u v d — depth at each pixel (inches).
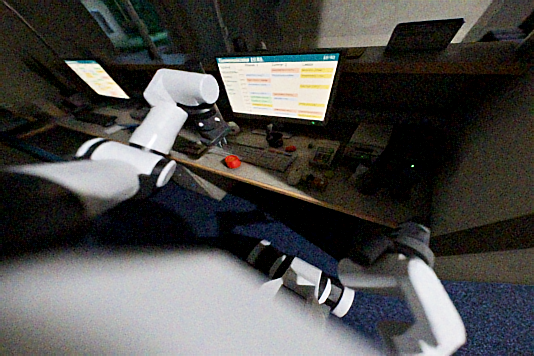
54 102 66.30
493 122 18.48
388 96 30.67
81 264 2.06
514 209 12.03
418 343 7.46
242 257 45.24
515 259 11.21
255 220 52.62
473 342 30.51
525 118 14.96
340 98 34.59
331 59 21.91
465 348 30.12
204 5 79.73
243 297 2.24
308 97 27.64
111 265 2.10
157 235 52.63
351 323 33.97
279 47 81.68
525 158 13.15
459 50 21.92
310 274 20.52
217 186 54.54
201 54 41.32
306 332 2.02
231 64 27.68
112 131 46.09
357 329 33.28
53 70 62.75
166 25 85.12
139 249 50.01
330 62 22.24
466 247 13.46
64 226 3.89
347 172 26.64
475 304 33.97
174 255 2.87
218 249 47.46
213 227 52.48
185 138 39.52
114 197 8.38
